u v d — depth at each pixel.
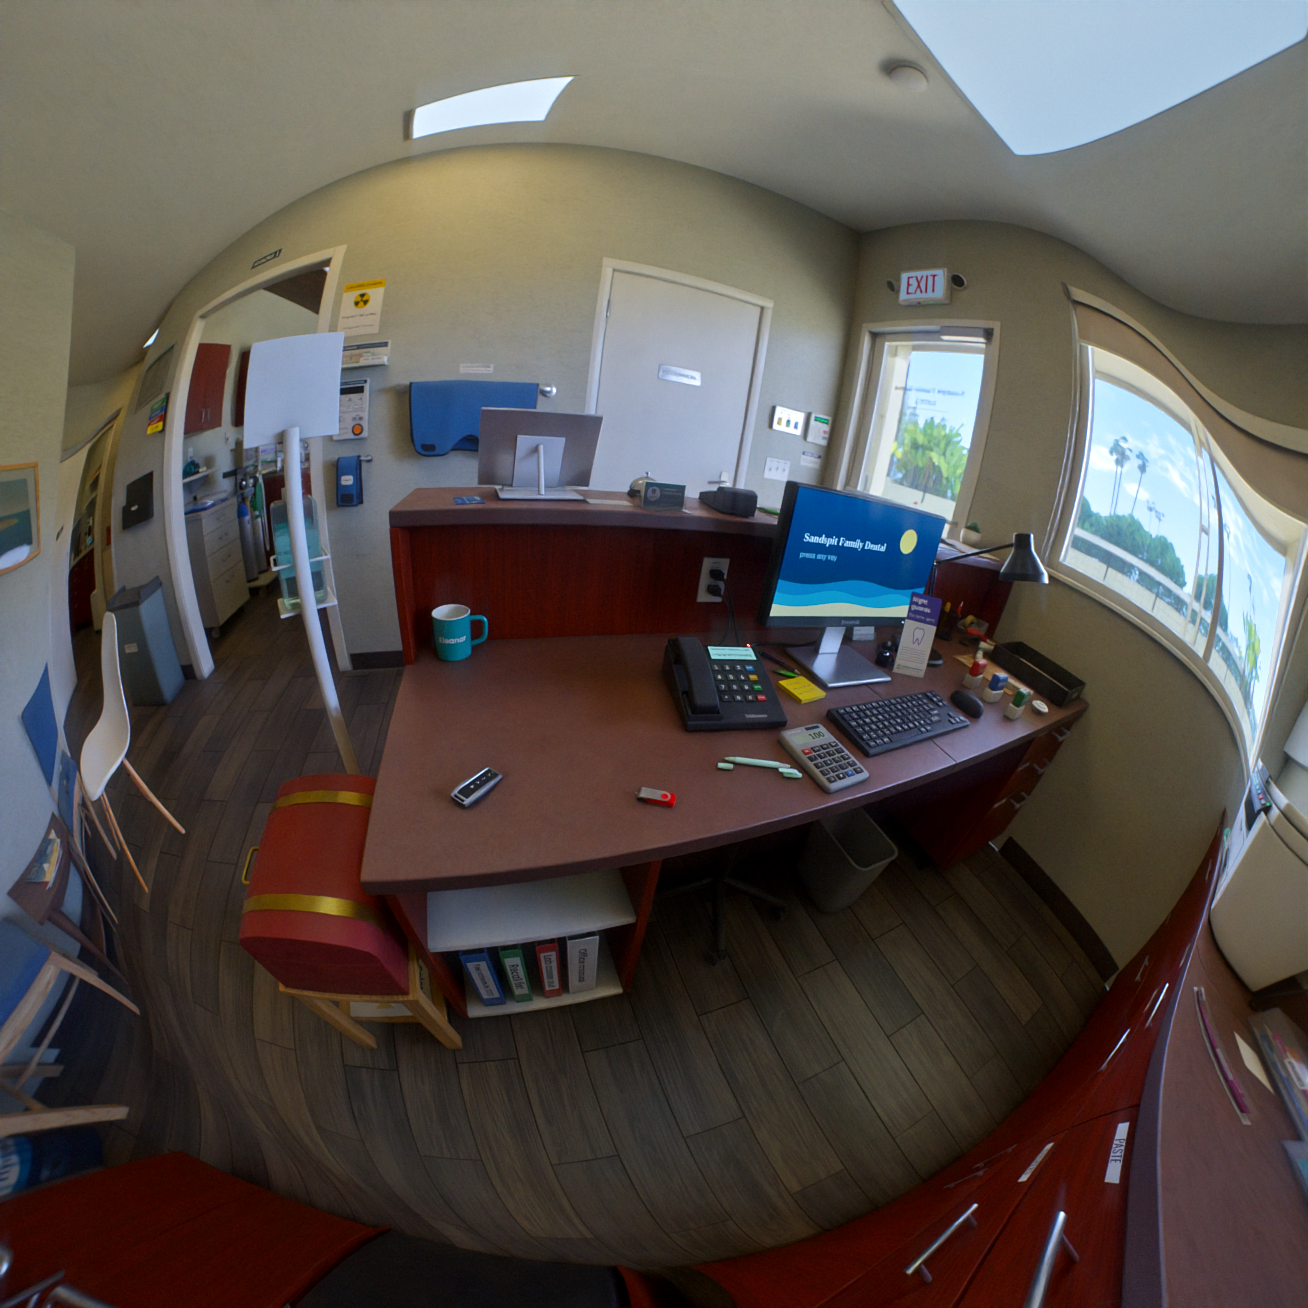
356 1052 0.631
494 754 0.635
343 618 1.904
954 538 1.634
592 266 1.484
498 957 0.880
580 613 0.994
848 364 2.040
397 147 0.575
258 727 1.520
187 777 1.141
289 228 0.719
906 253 1.408
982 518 1.489
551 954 0.715
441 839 0.484
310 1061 0.537
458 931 0.625
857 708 0.838
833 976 1.018
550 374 1.700
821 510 0.816
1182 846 0.554
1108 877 0.906
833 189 1.213
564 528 0.885
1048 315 0.866
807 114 0.530
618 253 1.478
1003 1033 0.735
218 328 1.380
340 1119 0.411
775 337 1.888
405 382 1.499
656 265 1.553
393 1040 0.702
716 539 1.011
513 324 1.532
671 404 1.950
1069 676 1.148
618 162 1.174
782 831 1.518
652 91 0.511
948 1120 0.512
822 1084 0.729
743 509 0.936
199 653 1.638
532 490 0.884
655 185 1.299
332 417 0.541
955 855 1.221
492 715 0.716
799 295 1.788
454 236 1.210
